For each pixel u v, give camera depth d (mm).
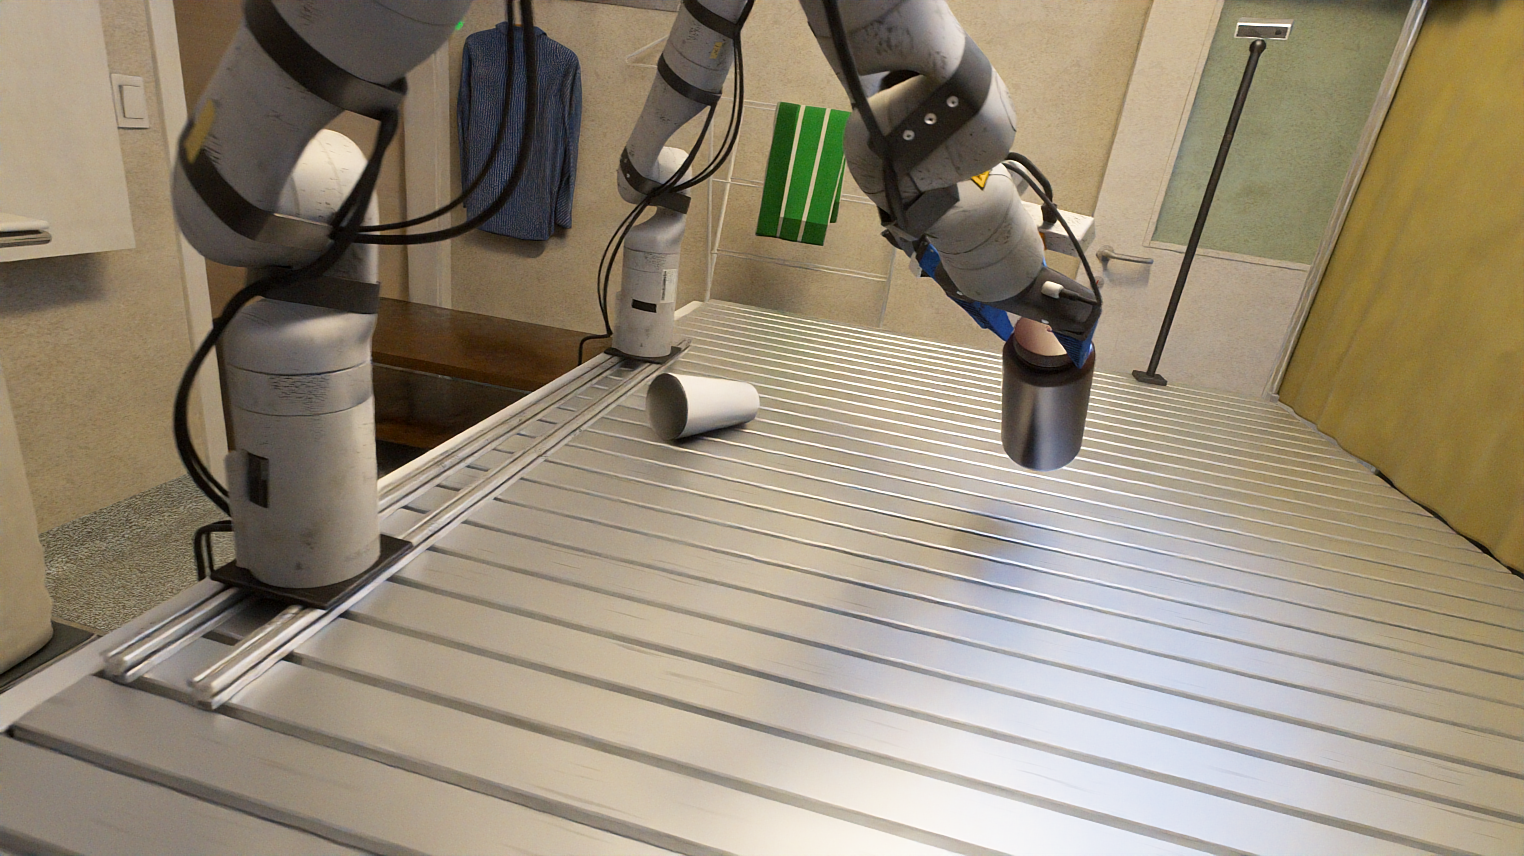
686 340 1424
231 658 515
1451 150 1279
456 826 440
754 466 982
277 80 412
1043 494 1014
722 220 2615
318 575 583
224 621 575
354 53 400
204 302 2089
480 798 460
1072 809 517
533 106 414
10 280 1648
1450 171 1274
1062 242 634
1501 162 1160
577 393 1131
